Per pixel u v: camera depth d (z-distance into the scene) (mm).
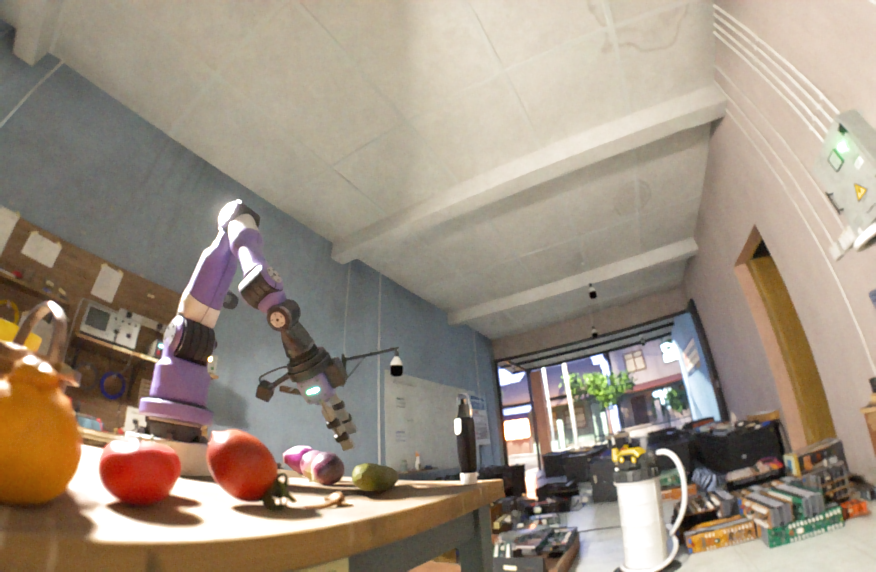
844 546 637
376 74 2130
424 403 4475
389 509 264
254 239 498
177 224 2229
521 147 2792
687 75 2063
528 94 2325
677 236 4140
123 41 1498
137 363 1594
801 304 1750
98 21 1311
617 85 2217
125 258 1798
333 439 2965
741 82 1701
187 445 358
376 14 1753
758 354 2698
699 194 3348
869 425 712
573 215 3667
